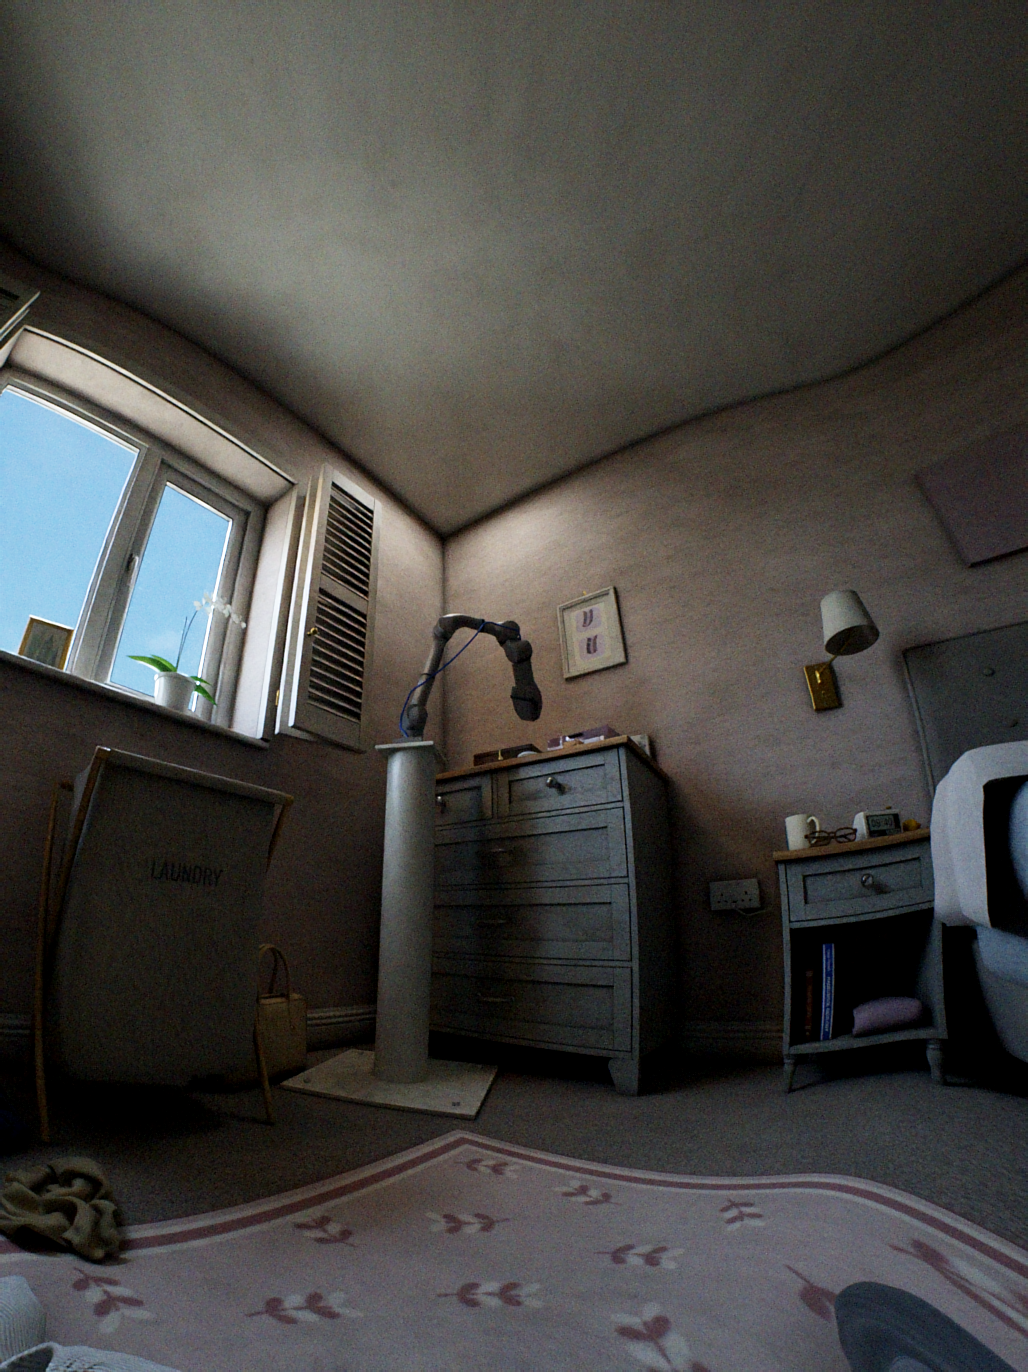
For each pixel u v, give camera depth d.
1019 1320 0.308
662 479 1.873
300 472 1.927
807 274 1.038
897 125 0.876
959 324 1.087
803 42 0.802
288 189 1.018
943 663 0.971
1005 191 0.964
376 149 0.903
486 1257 0.468
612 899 1.258
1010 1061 0.754
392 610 2.267
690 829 1.554
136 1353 0.240
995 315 1.050
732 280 1.096
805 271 1.032
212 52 0.796
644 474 1.938
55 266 1.148
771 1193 0.461
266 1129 0.873
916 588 1.097
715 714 1.574
